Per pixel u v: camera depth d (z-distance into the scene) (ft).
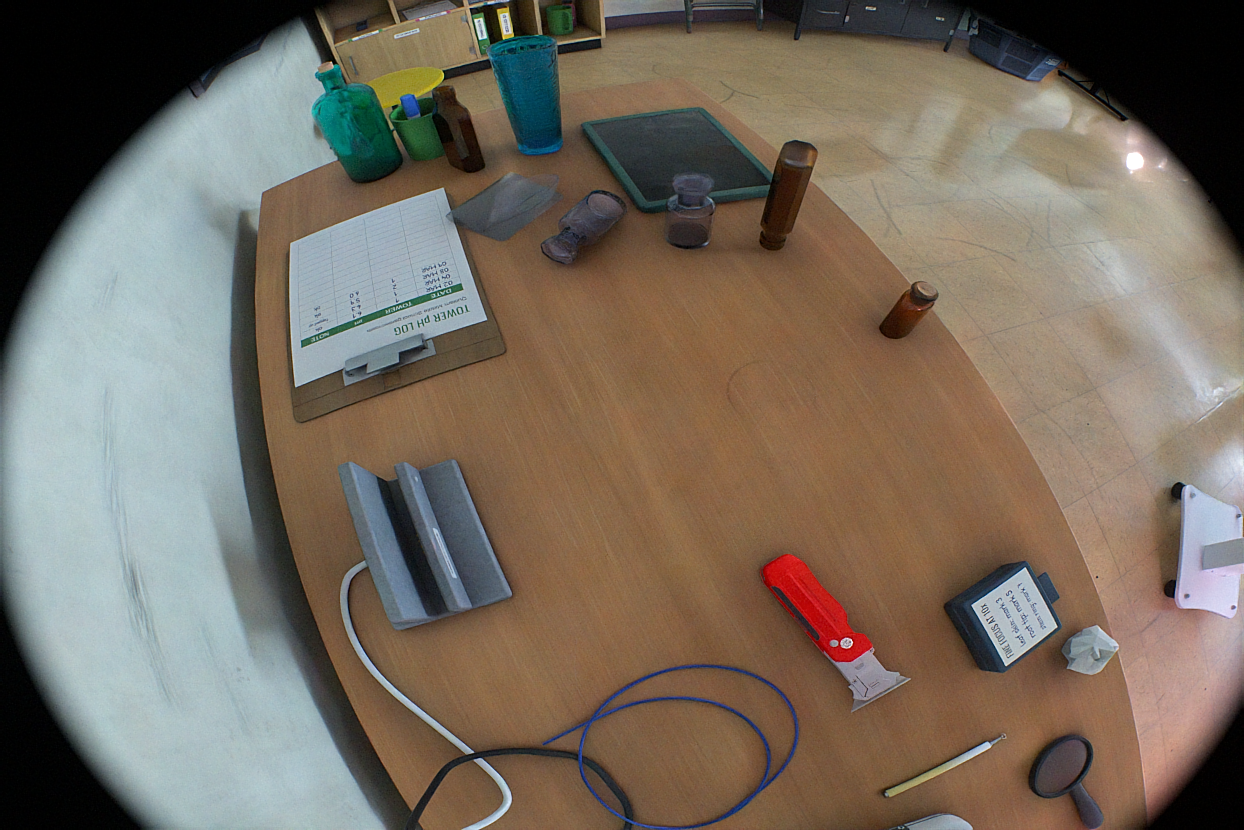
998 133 5.888
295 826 0.942
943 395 1.687
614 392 1.683
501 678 1.432
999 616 1.347
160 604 0.978
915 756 1.341
